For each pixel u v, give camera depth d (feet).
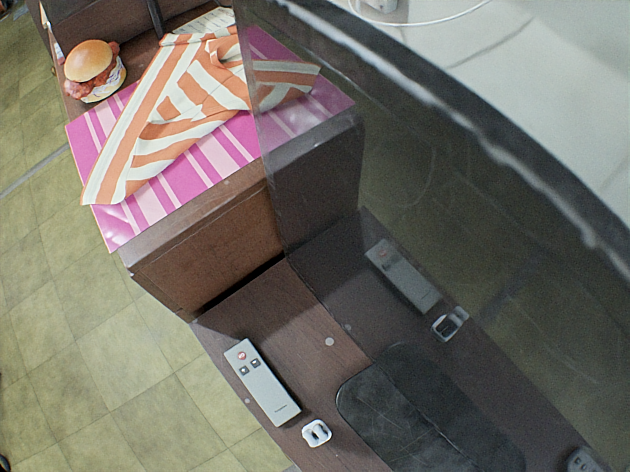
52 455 2.559
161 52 2.120
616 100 0.936
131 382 3.266
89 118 1.813
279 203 1.283
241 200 1.558
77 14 1.801
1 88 6.520
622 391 0.331
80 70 1.686
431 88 0.438
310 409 1.579
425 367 0.968
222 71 1.942
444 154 0.460
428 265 0.644
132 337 3.571
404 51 0.483
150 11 1.998
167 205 1.482
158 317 3.728
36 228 4.344
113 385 3.220
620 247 0.306
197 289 1.796
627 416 0.330
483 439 0.902
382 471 1.374
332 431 1.510
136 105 1.837
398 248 0.710
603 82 0.949
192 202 1.494
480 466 1.111
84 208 4.549
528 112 1.300
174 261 1.512
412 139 0.496
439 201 0.519
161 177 1.566
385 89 0.488
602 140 1.060
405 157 0.532
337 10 0.548
